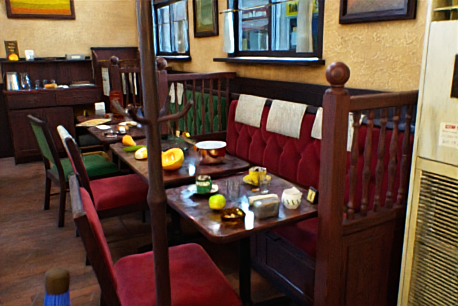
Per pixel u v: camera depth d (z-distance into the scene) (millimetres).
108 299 1297
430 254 1701
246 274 1850
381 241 1725
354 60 2194
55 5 4966
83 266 2462
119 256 2575
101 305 1765
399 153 1878
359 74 2177
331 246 1537
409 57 1896
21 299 2143
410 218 1623
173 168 2145
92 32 5256
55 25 5024
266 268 2224
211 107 3261
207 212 1619
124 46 5496
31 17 4854
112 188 2618
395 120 1611
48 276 892
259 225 1492
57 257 2575
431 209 1540
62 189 2970
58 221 3010
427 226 1664
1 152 5012
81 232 1213
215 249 2645
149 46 865
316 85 2462
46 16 4926
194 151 2597
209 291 1494
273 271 2163
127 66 5535
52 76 5099
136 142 2880
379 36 2029
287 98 2757
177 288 1506
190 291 1489
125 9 5400
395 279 1838
